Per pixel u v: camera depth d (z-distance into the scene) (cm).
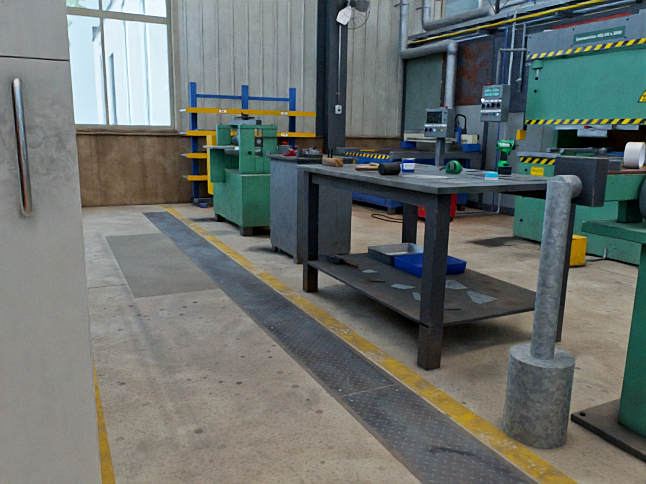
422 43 860.1
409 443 188.6
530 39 528.2
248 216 544.8
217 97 768.4
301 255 436.5
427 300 242.0
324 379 236.0
